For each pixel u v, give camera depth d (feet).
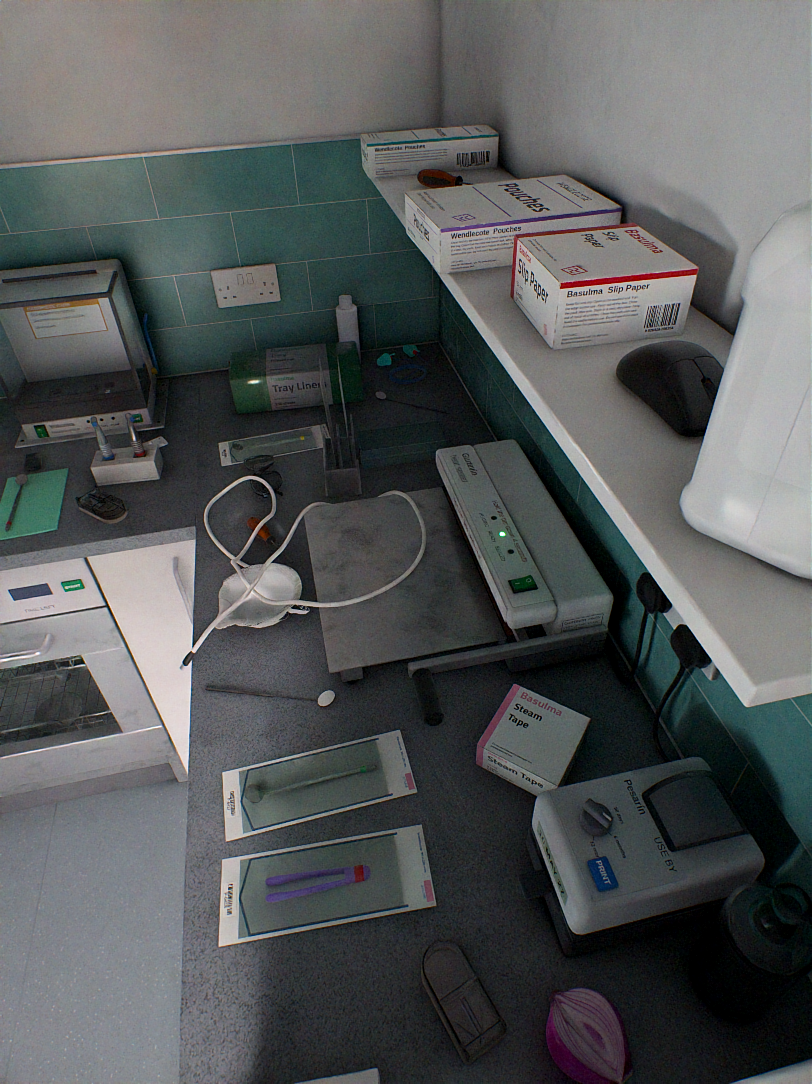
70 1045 4.604
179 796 5.948
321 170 4.768
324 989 2.199
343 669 2.972
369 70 4.473
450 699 3.031
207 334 5.331
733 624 1.179
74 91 4.215
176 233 4.826
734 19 1.854
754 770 2.300
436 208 2.567
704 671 2.452
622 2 2.359
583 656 3.124
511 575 3.017
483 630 3.111
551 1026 1.967
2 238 4.616
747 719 2.292
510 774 2.682
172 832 5.704
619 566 3.064
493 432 4.651
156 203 4.680
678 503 1.437
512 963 2.236
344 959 2.262
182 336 5.299
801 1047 2.041
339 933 2.323
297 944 2.302
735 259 2.009
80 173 4.475
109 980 4.890
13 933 5.151
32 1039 4.637
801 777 2.066
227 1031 2.122
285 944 2.303
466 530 3.364
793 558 1.221
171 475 4.426
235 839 2.583
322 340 5.564
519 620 2.857
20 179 4.426
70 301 4.246
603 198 2.590
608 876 2.027
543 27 2.976
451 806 2.653
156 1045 4.587
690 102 2.091
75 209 4.599
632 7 2.306
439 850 2.525
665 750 2.803
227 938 2.318
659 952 2.246
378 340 5.669
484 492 3.482
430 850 2.526
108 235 4.742
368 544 3.591
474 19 3.781
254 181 4.722
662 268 1.913
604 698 3.006
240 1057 2.071
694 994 2.153
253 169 4.674
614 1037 1.936
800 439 1.115
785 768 2.135
